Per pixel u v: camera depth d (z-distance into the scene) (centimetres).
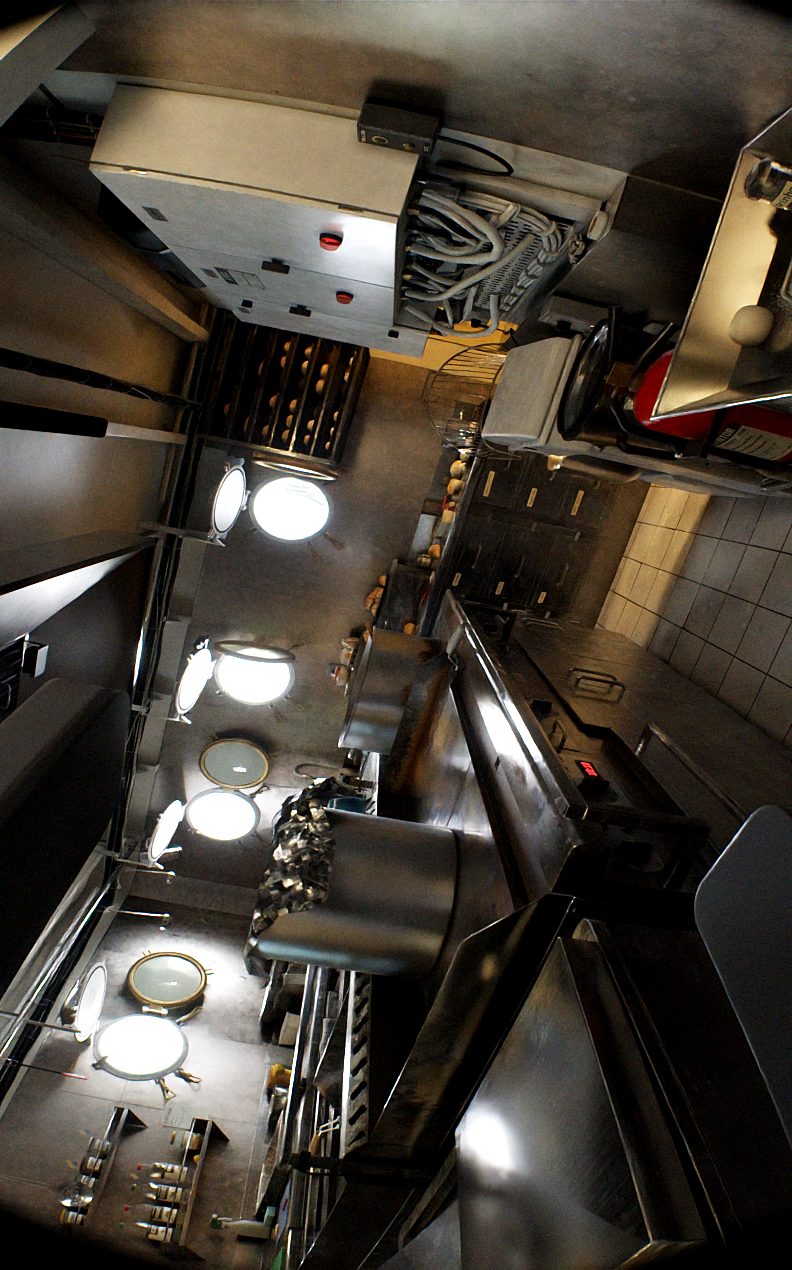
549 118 105.2
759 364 95.1
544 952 96.5
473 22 81.3
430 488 401.5
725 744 165.5
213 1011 377.9
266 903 129.9
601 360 172.1
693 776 133.8
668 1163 48.1
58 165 166.1
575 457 245.6
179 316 290.9
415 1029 136.6
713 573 264.7
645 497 355.2
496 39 84.8
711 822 113.2
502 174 125.4
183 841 467.3
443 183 126.4
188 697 398.9
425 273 179.2
